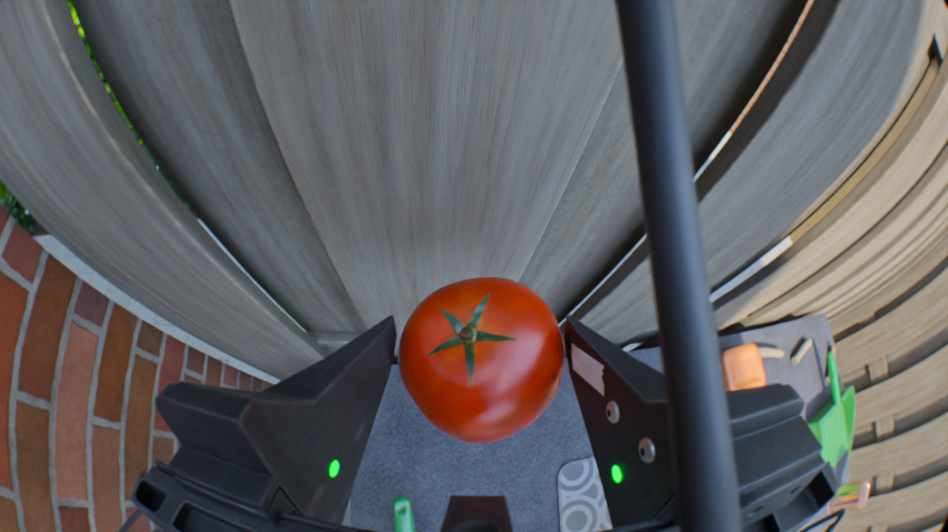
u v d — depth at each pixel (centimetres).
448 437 40.4
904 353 37.7
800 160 13.3
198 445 5.3
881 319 51.7
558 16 8.8
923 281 31.3
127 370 28.8
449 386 10.4
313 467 6.8
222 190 19.3
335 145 13.5
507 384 10.1
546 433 41.3
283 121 12.0
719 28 10.4
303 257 27.8
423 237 20.3
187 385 5.2
